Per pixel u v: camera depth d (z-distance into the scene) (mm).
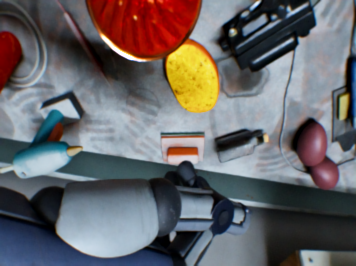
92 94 387
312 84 355
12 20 296
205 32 312
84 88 379
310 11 236
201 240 123
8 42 296
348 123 397
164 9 250
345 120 393
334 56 318
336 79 344
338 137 418
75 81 370
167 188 96
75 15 298
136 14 251
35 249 63
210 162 492
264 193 499
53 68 353
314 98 372
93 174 451
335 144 441
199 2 203
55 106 378
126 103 398
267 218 505
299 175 511
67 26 308
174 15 242
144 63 347
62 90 382
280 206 490
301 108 388
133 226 81
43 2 283
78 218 73
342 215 515
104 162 472
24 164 314
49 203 73
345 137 409
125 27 245
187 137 432
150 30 250
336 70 333
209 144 457
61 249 68
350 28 285
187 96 354
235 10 290
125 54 239
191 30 220
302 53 321
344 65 325
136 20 252
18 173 324
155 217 89
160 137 449
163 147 449
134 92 383
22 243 61
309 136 382
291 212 527
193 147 442
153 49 244
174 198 96
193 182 157
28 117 423
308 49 316
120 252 79
